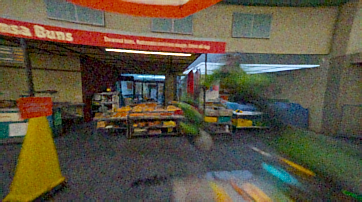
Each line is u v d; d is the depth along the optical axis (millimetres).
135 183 1844
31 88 3006
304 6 4131
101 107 6113
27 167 1557
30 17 3375
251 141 3513
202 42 2022
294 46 4226
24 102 1518
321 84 4511
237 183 566
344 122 4062
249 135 4005
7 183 1993
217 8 3851
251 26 3967
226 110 3782
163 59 5135
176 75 9159
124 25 3599
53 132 3591
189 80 4881
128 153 2701
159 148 2943
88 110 5492
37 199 1573
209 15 3840
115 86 8147
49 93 5051
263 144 3341
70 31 1810
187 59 4998
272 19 4070
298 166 198
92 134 3868
